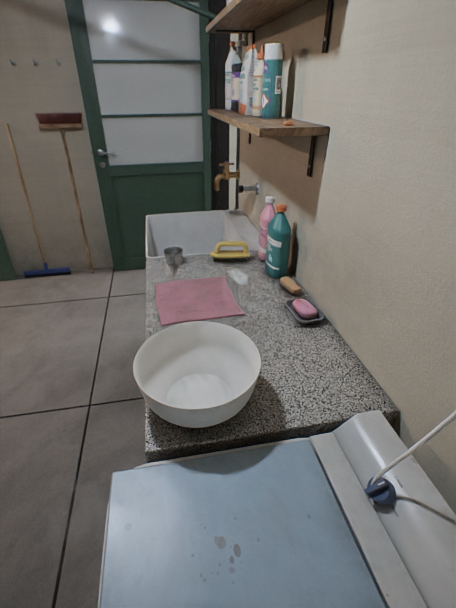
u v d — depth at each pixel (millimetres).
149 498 598
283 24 1176
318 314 1053
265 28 1350
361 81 781
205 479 626
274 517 570
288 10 1081
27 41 2350
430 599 476
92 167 2819
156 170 2821
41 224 2977
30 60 2404
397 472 593
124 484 620
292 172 1224
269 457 662
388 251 745
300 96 1100
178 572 506
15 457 1599
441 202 593
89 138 2709
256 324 1033
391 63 681
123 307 2685
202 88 2589
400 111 669
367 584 492
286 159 1268
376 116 741
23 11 2270
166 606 473
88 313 2618
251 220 1835
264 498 596
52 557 1256
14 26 2299
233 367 829
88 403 1870
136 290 2908
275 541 540
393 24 665
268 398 788
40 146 2679
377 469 616
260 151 1565
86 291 2901
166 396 789
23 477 1516
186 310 1095
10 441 1672
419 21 602
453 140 558
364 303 856
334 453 668
